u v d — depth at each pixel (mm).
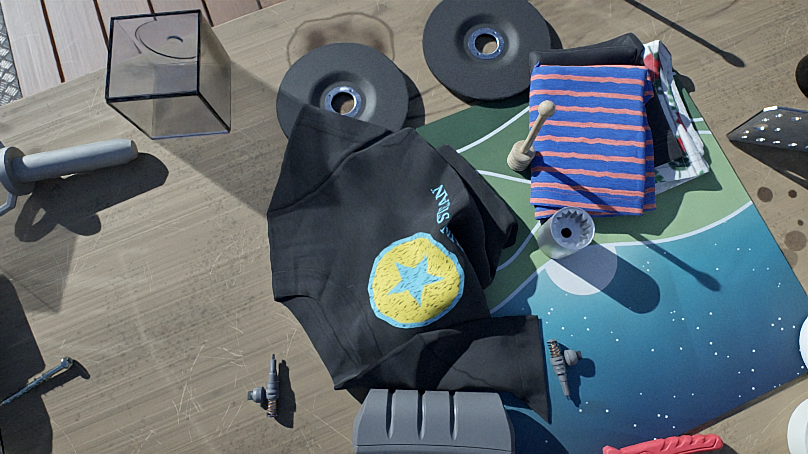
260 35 496
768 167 462
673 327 425
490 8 490
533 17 488
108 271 441
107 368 422
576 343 422
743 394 412
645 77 438
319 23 499
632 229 445
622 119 434
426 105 478
